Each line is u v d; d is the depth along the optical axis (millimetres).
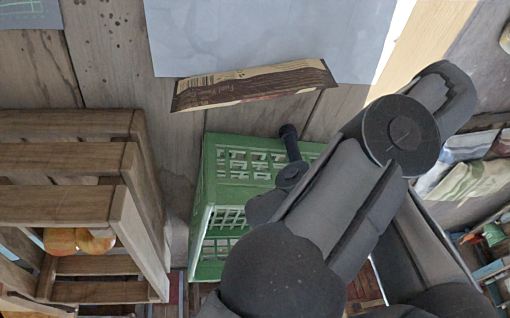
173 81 319
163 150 411
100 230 243
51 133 291
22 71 271
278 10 269
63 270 505
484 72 1383
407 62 344
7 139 329
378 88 374
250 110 373
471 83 53
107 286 505
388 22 294
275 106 374
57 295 471
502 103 1619
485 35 1186
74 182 424
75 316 968
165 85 322
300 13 275
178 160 435
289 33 291
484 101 1580
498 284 3224
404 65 347
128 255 555
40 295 442
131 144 297
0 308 1085
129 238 268
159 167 442
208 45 289
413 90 56
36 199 233
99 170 269
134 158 293
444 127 51
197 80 303
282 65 307
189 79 308
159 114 355
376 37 308
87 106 326
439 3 281
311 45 306
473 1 280
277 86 283
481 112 1664
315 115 399
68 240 474
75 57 273
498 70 1381
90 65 284
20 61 261
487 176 1624
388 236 52
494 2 1039
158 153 415
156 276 404
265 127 404
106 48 273
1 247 1183
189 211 571
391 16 288
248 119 386
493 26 1145
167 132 383
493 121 1617
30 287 431
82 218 231
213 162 355
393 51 328
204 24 270
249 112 375
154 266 393
